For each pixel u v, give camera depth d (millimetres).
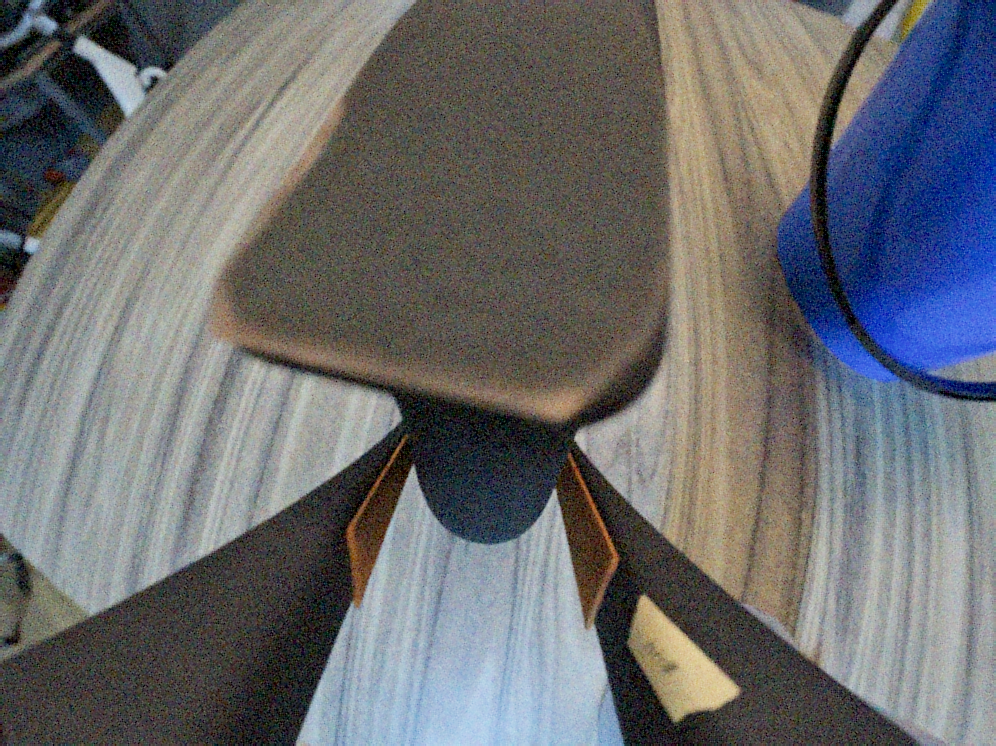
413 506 241
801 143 346
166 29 971
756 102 371
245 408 267
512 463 70
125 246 340
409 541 234
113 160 414
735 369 262
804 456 237
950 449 225
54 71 769
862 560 207
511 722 191
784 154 338
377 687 201
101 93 1217
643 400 258
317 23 489
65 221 378
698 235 301
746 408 252
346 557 52
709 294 283
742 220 307
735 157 335
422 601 221
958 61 92
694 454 244
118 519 238
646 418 254
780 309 276
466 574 226
